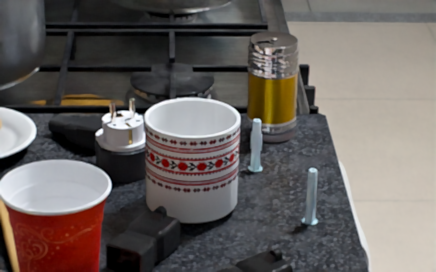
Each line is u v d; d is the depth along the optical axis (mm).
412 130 3378
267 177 1144
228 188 1054
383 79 3699
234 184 1063
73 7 1572
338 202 1103
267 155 1185
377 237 2850
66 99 1405
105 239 1037
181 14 1606
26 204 918
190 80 1396
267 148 1199
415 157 3228
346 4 4302
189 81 1393
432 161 3209
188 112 1091
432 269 2727
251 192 1117
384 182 3098
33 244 875
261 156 1183
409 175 3135
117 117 1136
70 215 859
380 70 3762
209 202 1047
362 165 3181
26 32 1323
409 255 2779
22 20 1312
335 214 1083
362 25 4115
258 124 1135
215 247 1028
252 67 1186
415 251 2796
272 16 1667
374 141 3311
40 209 927
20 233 876
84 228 874
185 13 1610
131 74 1476
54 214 853
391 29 4086
